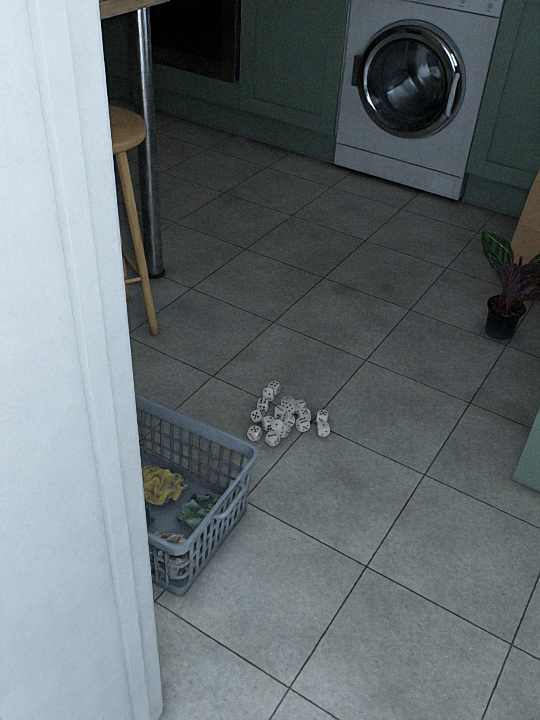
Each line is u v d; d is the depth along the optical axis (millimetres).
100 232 680
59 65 550
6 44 517
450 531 1679
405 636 1464
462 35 2671
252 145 3415
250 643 1436
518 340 2285
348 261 2618
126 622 1018
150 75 2060
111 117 1894
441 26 2695
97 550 897
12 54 525
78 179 612
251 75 3228
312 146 3314
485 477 1818
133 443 875
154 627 1140
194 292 2411
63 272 657
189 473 1740
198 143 3403
